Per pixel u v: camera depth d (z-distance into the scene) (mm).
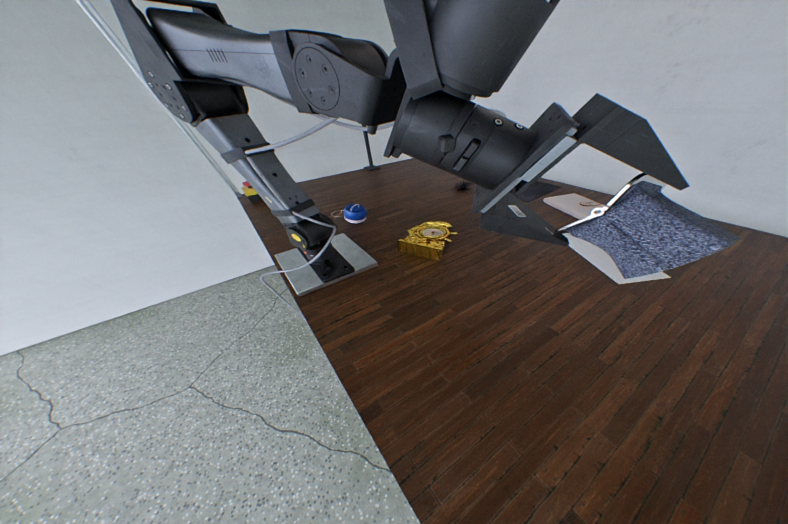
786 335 359
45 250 1069
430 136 167
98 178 997
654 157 147
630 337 366
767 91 560
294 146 1306
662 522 217
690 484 236
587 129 141
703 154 689
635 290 443
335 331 396
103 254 1194
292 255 551
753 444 258
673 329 374
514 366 337
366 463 860
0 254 1003
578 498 231
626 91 736
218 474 852
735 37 553
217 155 1154
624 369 328
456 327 393
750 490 231
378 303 442
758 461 247
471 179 198
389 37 1184
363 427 950
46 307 1226
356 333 392
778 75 539
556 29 778
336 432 940
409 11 120
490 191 197
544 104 925
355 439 919
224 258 1558
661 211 155
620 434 270
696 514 220
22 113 797
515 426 280
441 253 513
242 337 1312
